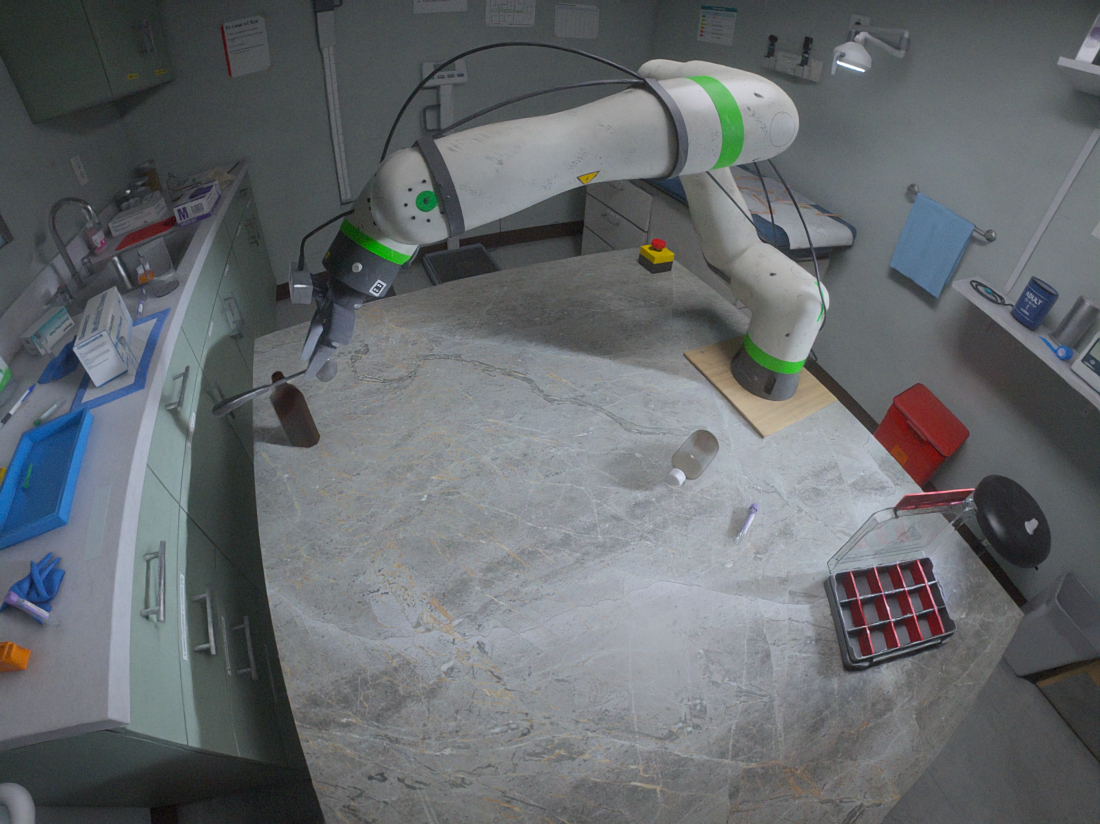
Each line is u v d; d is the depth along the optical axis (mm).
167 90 1397
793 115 442
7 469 462
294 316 2364
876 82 1215
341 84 1813
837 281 1810
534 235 2968
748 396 885
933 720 436
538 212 2862
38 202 848
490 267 2584
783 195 1706
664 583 627
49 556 398
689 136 428
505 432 812
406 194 387
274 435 785
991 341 1175
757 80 430
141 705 378
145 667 422
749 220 740
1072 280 839
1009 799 754
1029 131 805
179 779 548
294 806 857
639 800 418
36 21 634
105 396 628
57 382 657
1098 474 862
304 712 468
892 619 535
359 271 529
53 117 864
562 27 2007
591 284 1160
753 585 620
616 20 2059
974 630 523
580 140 416
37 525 415
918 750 411
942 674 482
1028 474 1113
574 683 528
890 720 450
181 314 854
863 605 580
